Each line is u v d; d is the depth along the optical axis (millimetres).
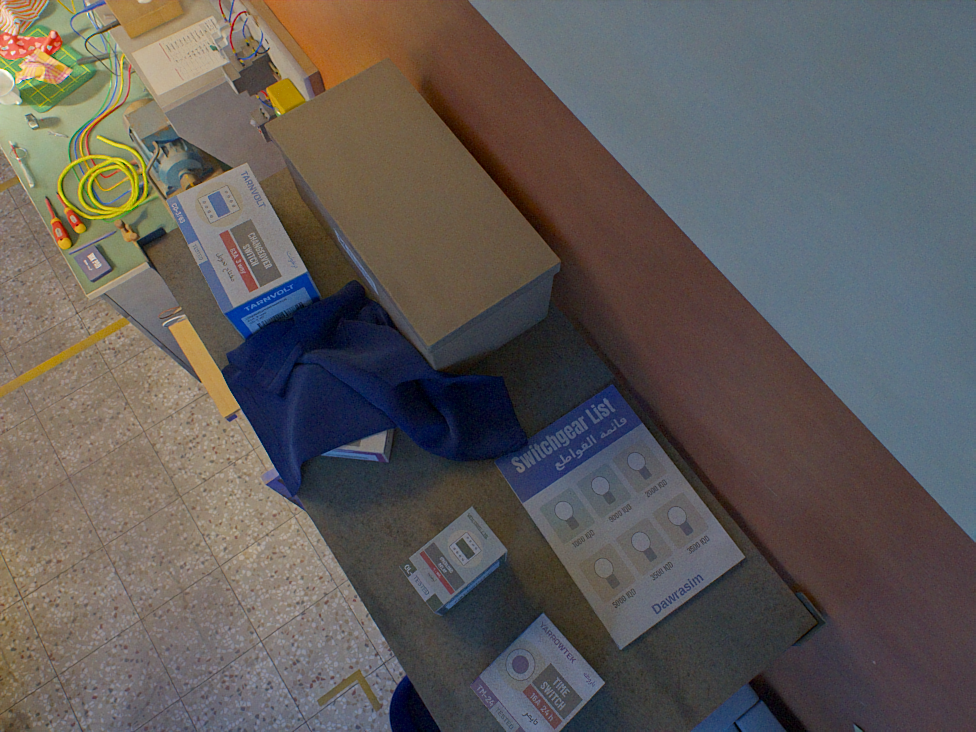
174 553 2535
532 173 759
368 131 819
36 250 2971
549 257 760
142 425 2702
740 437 696
